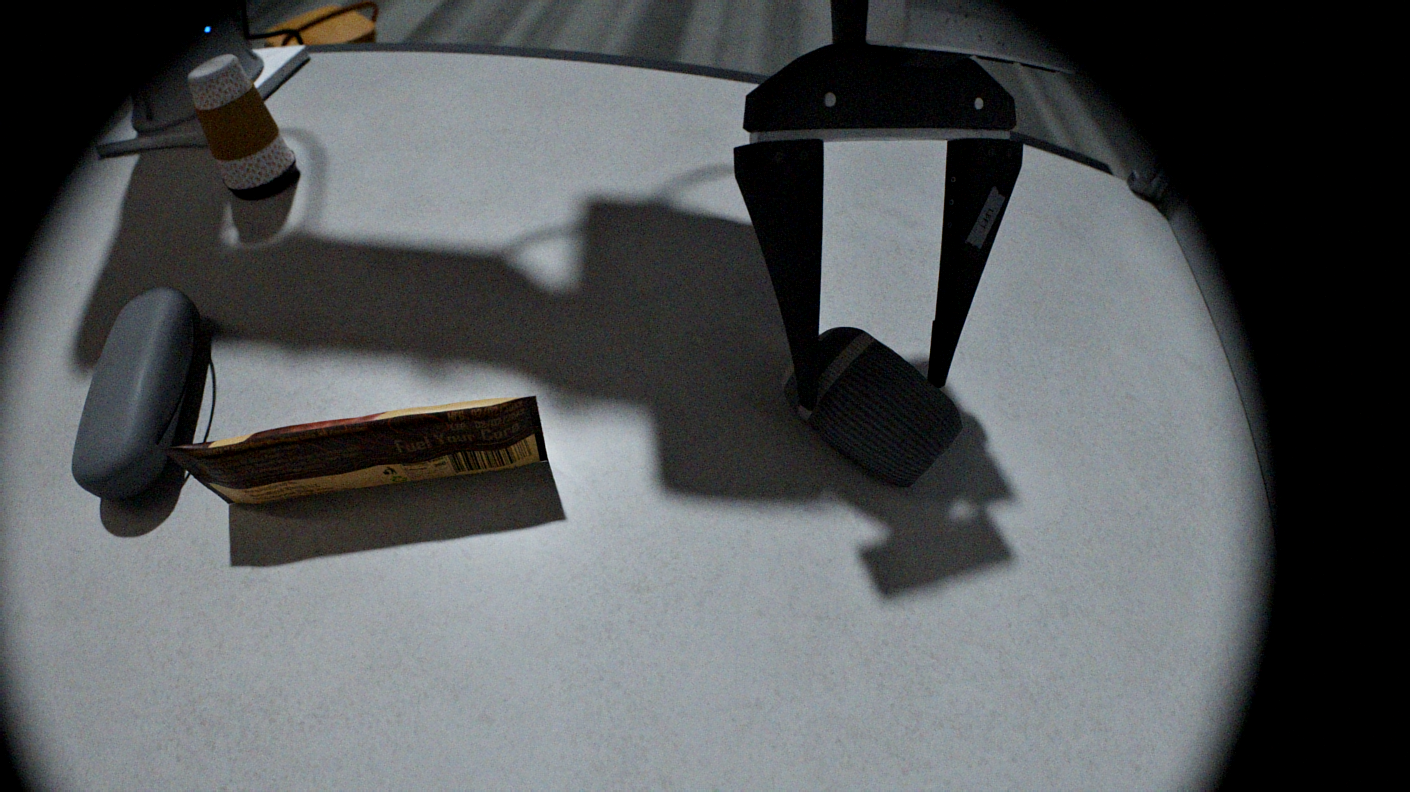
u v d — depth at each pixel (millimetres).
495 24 2242
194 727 261
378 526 310
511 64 532
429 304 381
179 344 331
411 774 256
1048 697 272
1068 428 345
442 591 294
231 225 424
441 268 397
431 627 286
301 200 435
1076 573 301
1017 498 322
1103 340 381
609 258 402
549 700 271
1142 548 308
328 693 271
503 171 448
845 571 301
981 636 286
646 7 2328
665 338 370
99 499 315
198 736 260
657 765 259
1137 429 346
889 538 310
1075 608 293
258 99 387
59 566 296
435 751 261
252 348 365
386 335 369
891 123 232
